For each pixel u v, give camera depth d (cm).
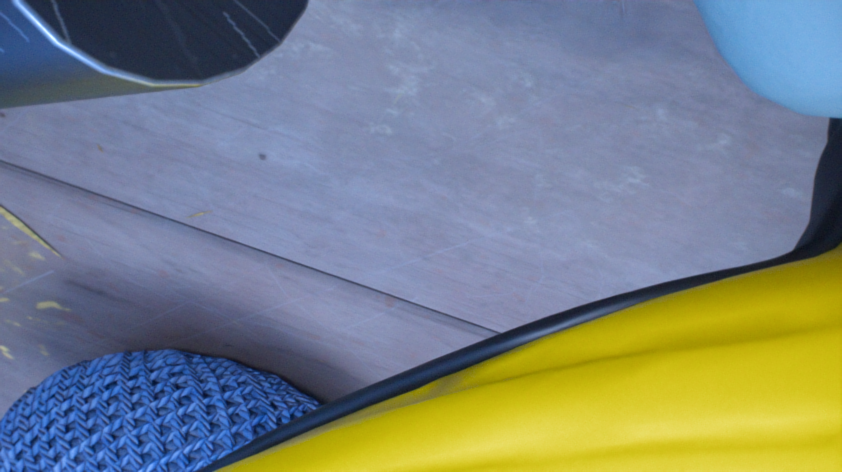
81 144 47.8
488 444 16.5
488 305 48.1
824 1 13.8
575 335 17.7
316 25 41.8
